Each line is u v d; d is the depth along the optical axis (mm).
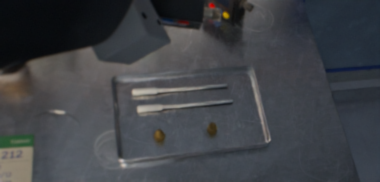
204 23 948
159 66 878
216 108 858
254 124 860
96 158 770
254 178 813
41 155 753
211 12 566
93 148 777
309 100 915
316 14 1322
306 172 840
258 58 936
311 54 970
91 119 800
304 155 856
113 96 810
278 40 968
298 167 842
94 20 229
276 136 861
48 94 804
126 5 262
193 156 808
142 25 395
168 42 455
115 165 771
